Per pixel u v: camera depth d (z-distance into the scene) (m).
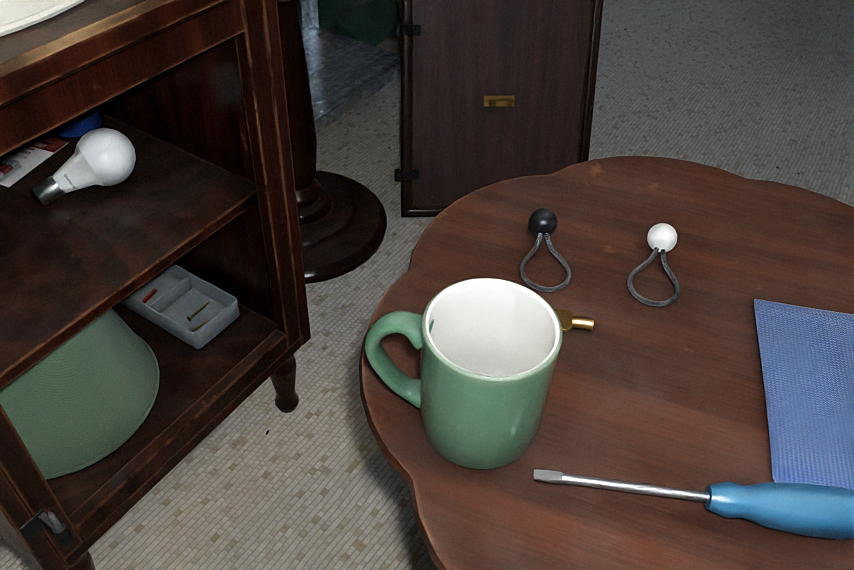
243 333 0.911
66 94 0.497
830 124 1.630
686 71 1.783
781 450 0.482
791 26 2.014
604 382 0.524
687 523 0.446
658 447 0.485
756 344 0.556
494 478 0.464
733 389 0.524
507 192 0.685
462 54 1.212
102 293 0.650
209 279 0.957
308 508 0.902
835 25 2.036
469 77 1.228
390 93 1.645
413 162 1.280
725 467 0.476
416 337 0.437
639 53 1.842
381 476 0.939
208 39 0.587
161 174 0.783
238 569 0.842
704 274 0.612
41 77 0.444
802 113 1.660
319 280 1.167
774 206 0.686
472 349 0.497
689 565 0.426
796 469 0.472
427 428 0.466
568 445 0.484
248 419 0.994
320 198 1.222
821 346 0.548
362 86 1.566
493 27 1.198
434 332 0.459
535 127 1.272
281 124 0.710
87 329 0.735
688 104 1.664
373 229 1.232
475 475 0.465
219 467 0.938
